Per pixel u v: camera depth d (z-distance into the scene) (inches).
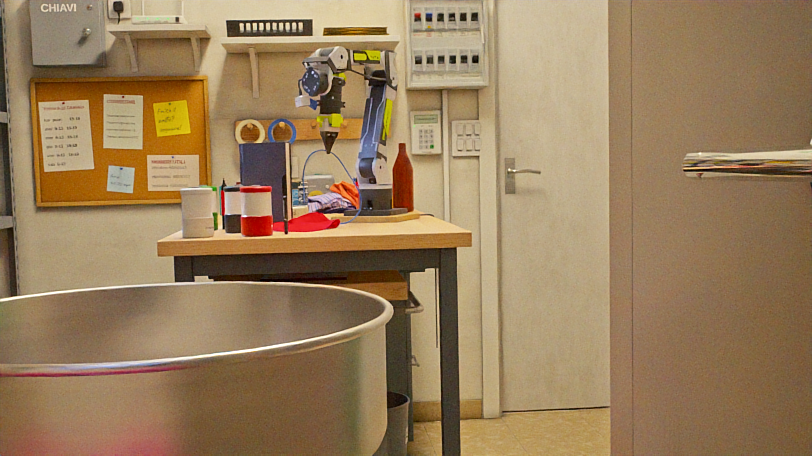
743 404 25.78
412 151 140.95
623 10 34.69
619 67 35.33
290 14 139.01
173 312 47.72
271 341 47.12
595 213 147.39
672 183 30.43
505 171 145.53
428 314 144.11
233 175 140.10
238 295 47.52
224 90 139.06
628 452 35.63
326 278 84.80
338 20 139.65
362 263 79.91
